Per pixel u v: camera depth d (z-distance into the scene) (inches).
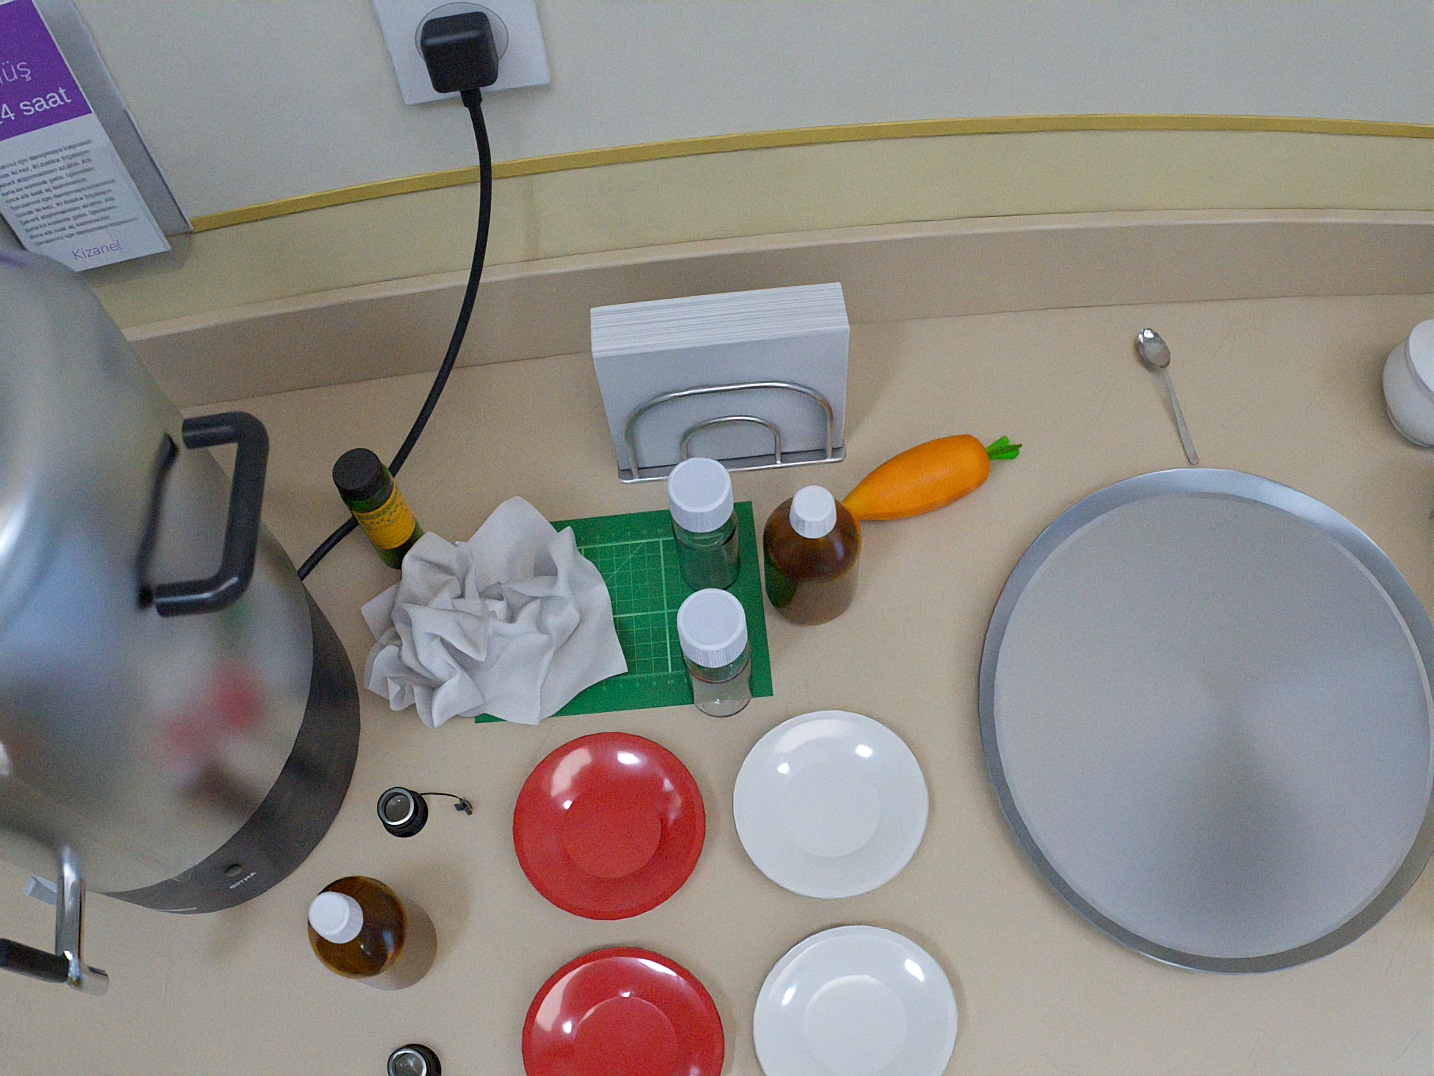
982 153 26.79
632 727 26.59
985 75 24.55
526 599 27.58
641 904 23.97
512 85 23.48
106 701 16.45
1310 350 30.46
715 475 24.70
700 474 24.74
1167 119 25.66
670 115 25.16
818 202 28.05
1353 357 30.27
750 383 26.44
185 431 18.04
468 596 27.57
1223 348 30.62
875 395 30.49
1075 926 23.66
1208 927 23.21
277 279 28.51
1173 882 23.79
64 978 18.51
